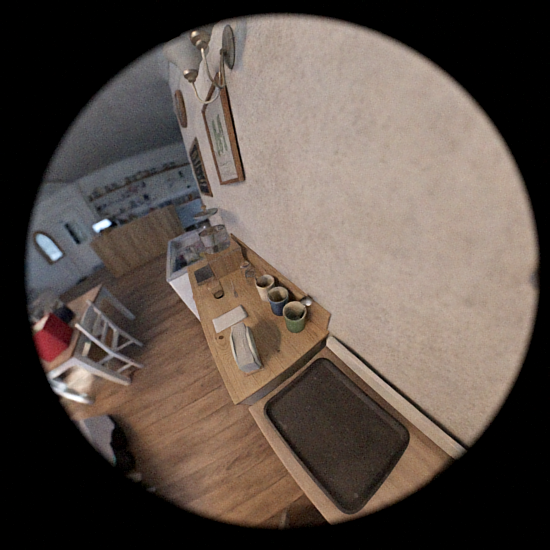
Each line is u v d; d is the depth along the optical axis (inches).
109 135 52.28
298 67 6.54
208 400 40.27
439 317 7.74
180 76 22.23
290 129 10.70
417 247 7.65
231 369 19.14
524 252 2.83
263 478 22.80
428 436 9.34
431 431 8.86
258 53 7.42
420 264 7.88
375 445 10.58
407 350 11.11
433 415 9.87
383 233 9.29
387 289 10.91
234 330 20.33
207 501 16.95
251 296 30.16
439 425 9.29
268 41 6.13
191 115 28.73
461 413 6.93
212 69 12.73
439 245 6.45
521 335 3.27
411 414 10.99
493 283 4.39
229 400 40.52
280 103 9.69
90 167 76.78
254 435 32.12
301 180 13.13
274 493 19.69
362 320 15.06
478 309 5.35
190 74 9.91
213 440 30.51
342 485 8.07
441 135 3.95
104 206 111.79
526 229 2.56
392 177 7.02
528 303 2.93
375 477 7.93
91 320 38.52
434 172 5.09
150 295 85.90
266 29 5.38
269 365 19.34
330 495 7.27
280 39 5.56
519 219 2.71
